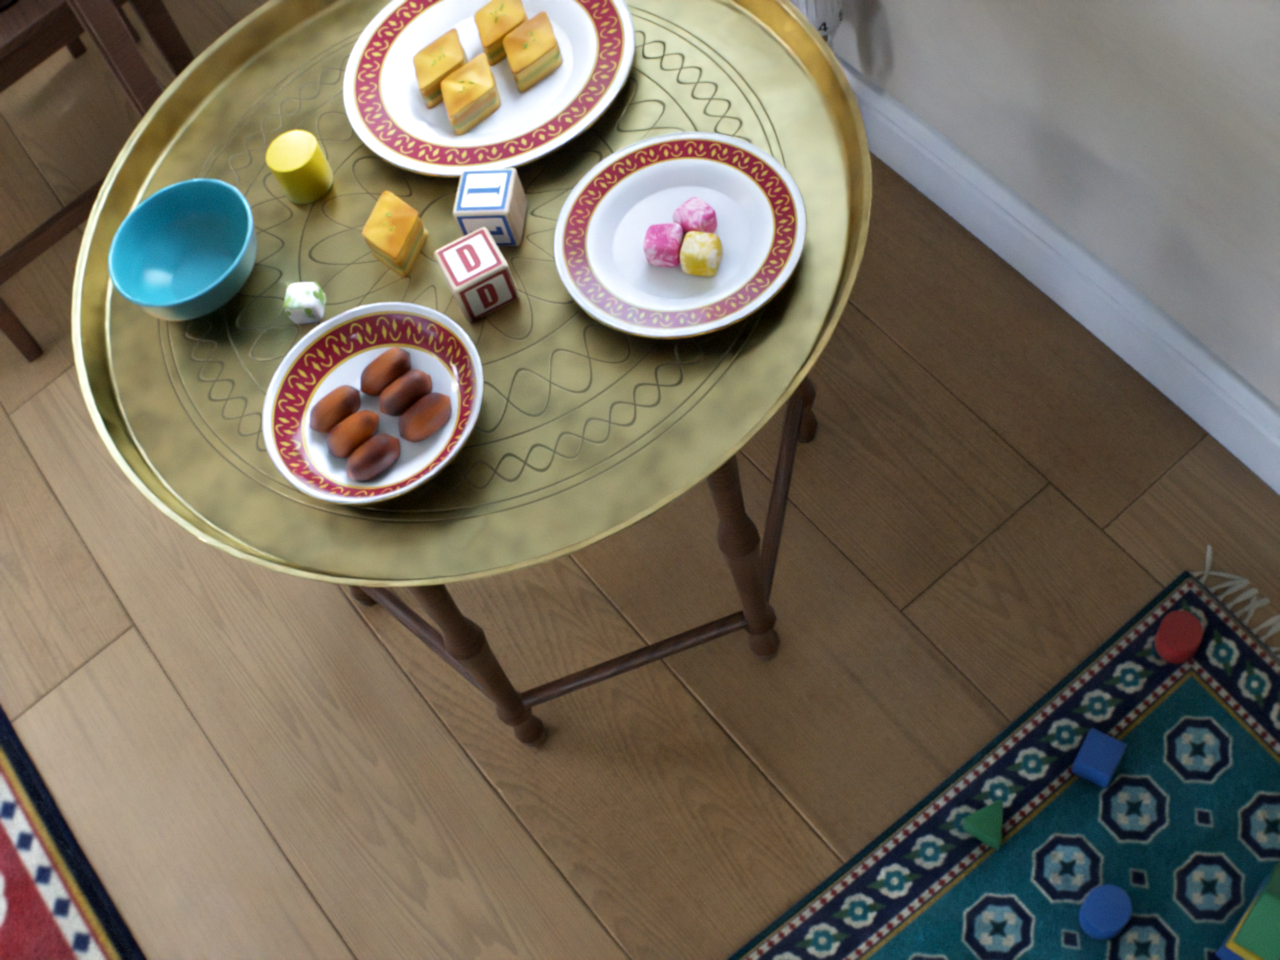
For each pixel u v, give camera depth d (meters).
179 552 1.531
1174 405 1.421
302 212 1.104
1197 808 1.233
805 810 1.301
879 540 1.409
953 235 1.554
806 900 1.257
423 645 1.437
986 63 1.342
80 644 1.500
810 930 1.244
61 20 1.419
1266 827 1.214
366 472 0.962
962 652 1.344
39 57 1.431
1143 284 1.363
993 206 1.480
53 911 1.357
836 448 1.461
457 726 1.392
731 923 1.266
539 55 1.095
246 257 1.034
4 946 1.347
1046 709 1.298
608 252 1.025
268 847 1.365
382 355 0.999
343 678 1.434
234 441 1.017
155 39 1.505
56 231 1.594
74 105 1.882
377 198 1.097
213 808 1.392
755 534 1.161
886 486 1.434
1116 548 1.364
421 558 0.951
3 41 1.383
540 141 1.069
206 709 1.442
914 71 1.460
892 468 1.441
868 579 1.394
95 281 1.091
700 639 1.295
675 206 1.037
